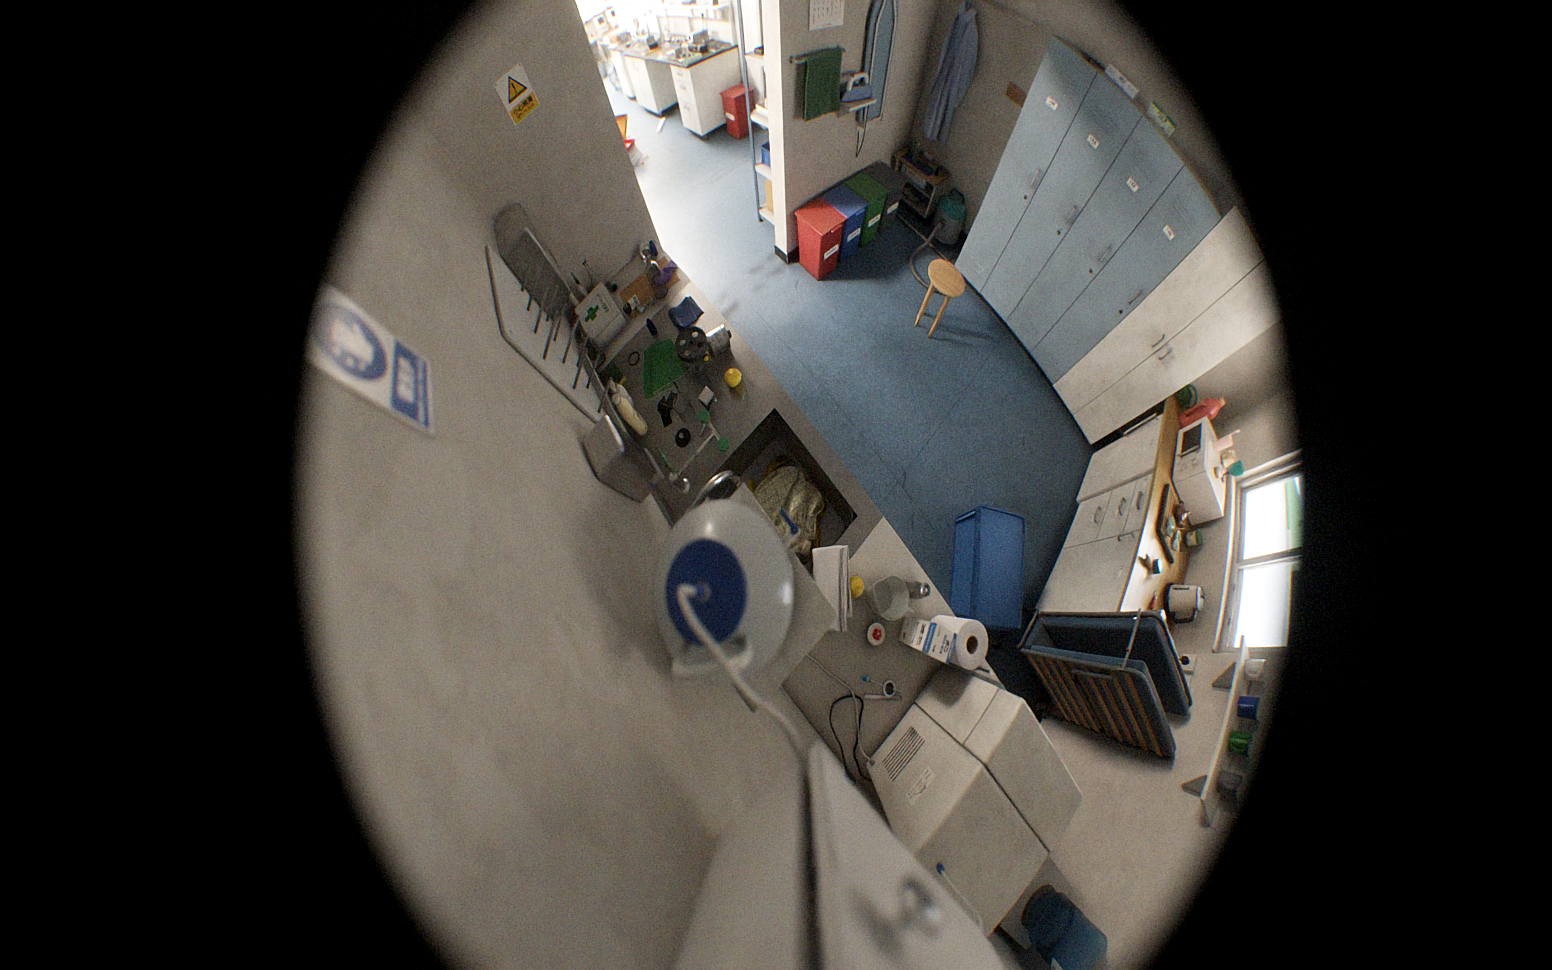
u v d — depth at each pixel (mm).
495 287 485
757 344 2232
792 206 1978
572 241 1060
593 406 867
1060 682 1262
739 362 1232
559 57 512
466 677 134
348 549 72
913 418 2116
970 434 2096
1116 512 1418
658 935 134
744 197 2603
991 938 614
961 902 452
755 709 621
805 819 203
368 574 84
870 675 1002
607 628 355
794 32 988
